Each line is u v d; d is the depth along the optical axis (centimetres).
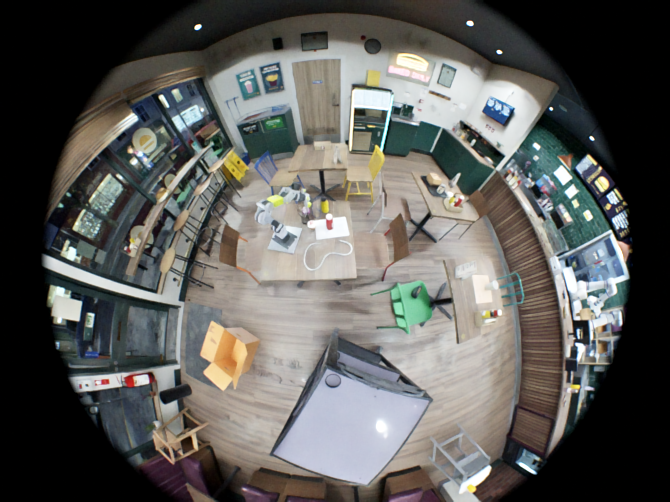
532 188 151.1
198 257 182.2
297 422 37.1
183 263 146.3
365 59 114.9
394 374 75.0
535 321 89.1
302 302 159.6
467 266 83.8
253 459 61.3
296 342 141.3
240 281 168.2
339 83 163.4
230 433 77.5
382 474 55.5
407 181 244.5
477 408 83.8
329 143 162.5
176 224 118.7
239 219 209.6
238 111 181.6
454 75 97.6
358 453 29.2
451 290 90.3
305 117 231.2
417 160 283.1
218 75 95.7
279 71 127.9
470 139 190.0
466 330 76.3
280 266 98.1
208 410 87.9
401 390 43.7
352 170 185.8
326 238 106.7
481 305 82.7
